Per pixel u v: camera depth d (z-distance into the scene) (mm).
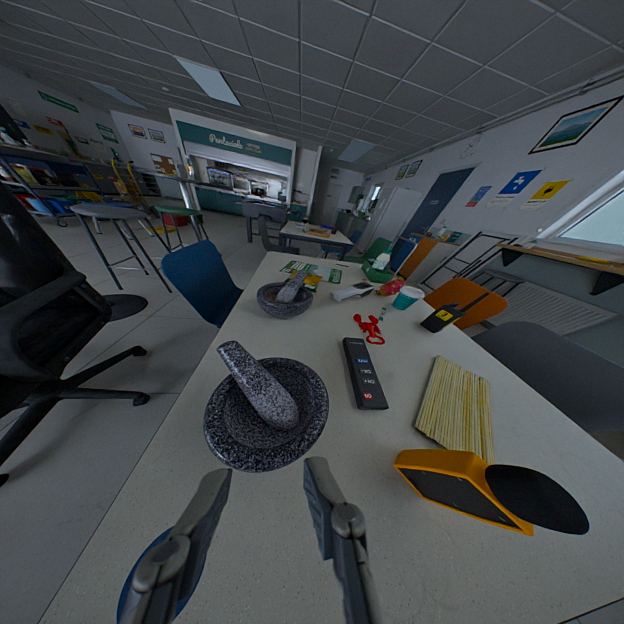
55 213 2257
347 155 4873
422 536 174
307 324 442
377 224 3757
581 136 1473
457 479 149
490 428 279
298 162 5362
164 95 3502
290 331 407
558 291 1458
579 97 1528
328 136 3858
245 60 2087
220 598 131
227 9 1526
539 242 1641
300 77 2194
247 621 125
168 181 6677
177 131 4390
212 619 124
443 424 269
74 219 2686
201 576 137
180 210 1478
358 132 3376
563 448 279
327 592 140
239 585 136
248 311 445
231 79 2515
